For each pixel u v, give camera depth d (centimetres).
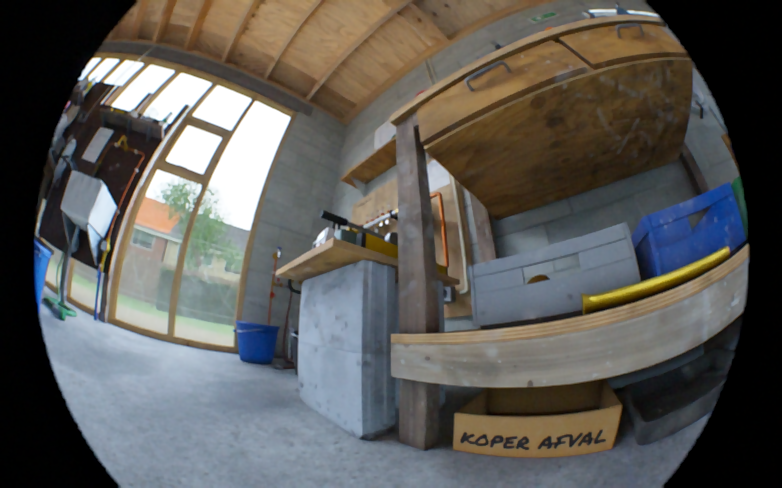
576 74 24.1
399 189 53.9
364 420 37.0
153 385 27.2
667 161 29.2
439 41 156.6
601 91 24.2
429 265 44.2
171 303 92.3
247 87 155.2
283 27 125.8
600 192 57.6
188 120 112.6
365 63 186.6
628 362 13.3
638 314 14.0
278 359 129.8
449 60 141.2
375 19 134.1
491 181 63.2
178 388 34.3
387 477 22.0
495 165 56.1
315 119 215.9
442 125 47.1
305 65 179.5
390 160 147.9
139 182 75.1
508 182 62.8
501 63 33.3
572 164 49.6
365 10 123.0
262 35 127.3
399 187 54.1
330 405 44.6
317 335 55.2
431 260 45.1
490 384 26.0
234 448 21.1
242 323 102.9
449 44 147.2
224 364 80.7
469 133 46.2
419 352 36.1
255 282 140.8
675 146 21.3
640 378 23.3
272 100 178.4
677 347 7.6
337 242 42.2
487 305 35.5
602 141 37.5
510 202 73.5
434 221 113.2
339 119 259.6
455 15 123.6
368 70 195.9
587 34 18.0
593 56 18.9
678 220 12.2
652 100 16.0
